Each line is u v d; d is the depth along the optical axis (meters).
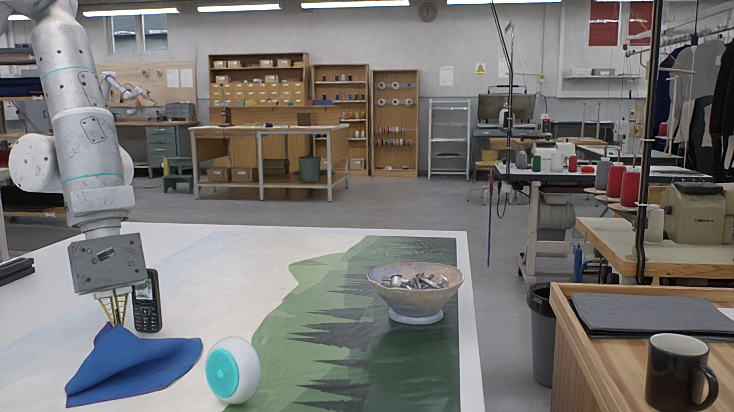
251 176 7.113
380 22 8.900
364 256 1.603
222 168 7.170
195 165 7.040
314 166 6.983
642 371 0.925
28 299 1.257
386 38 8.933
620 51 8.484
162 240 1.802
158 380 0.881
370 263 1.533
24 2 1.057
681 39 5.049
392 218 5.906
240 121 7.443
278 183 6.949
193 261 1.559
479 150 9.052
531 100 8.398
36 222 5.784
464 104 8.953
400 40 8.908
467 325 1.107
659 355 0.790
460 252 1.643
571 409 1.111
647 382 0.820
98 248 0.909
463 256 1.601
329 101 7.177
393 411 0.797
